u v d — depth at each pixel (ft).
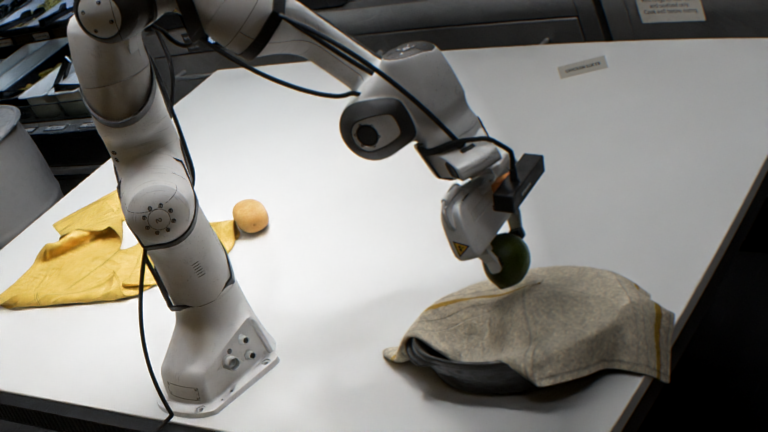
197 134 10.005
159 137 6.379
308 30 5.320
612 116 7.208
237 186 8.833
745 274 7.848
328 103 9.335
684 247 5.816
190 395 6.687
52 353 8.025
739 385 7.053
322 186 8.224
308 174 8.471
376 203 7.689
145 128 6.179
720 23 7.695
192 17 5.533
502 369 5.430
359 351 6.460
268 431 6.261
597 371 5.414
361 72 5.740
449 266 6.715
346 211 7.784
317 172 8.434
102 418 7.118
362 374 6.281
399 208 7.503
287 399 6.412
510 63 8.482
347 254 7.338
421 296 6.605
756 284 7.705
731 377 7.147
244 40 5.507
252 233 8.126
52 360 7.947
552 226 6.549
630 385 5.225
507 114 7.864
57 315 8.444
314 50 5.751
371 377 6.223
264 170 8.850
